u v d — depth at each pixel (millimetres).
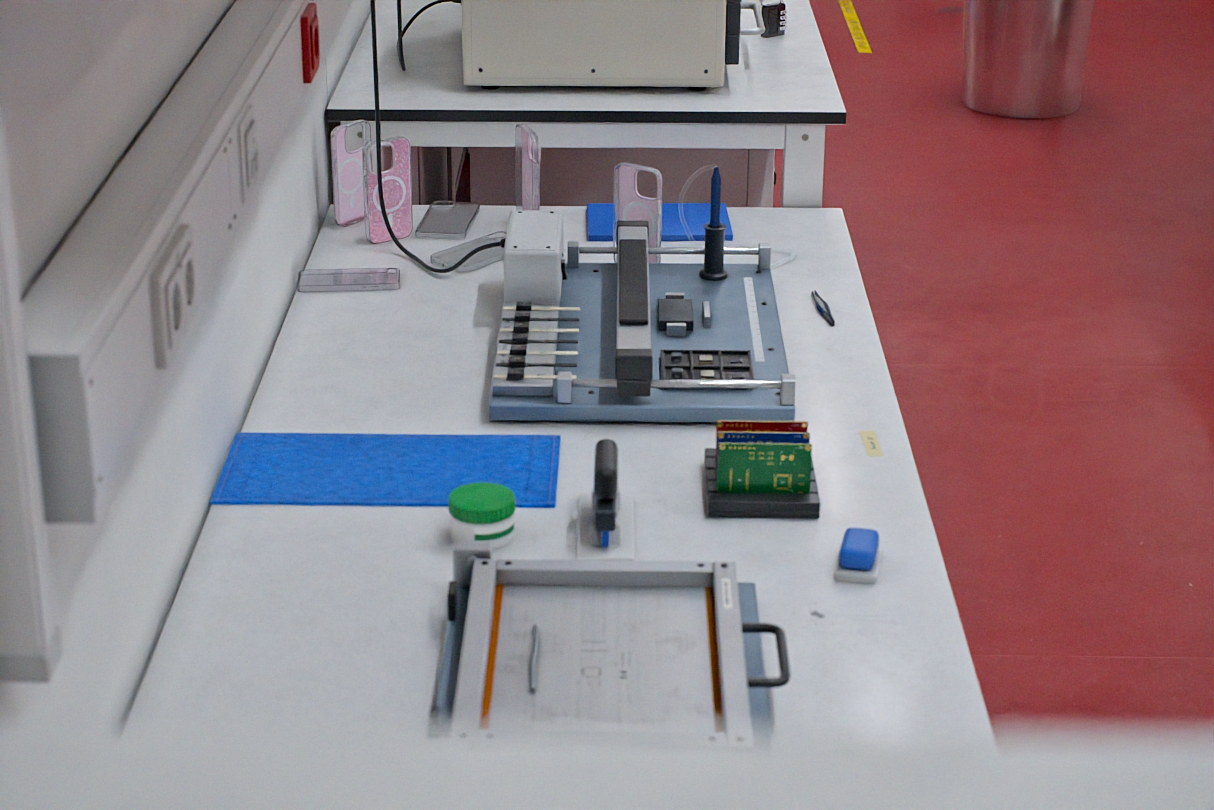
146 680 2055
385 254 3151
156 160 1946
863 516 2371
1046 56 6410
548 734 325
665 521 2360
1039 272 5271
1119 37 7401
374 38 3047
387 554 2290
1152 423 4448
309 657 2094
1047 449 4332
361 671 2069
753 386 2576
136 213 1810
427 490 2423
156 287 1744
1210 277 5238
